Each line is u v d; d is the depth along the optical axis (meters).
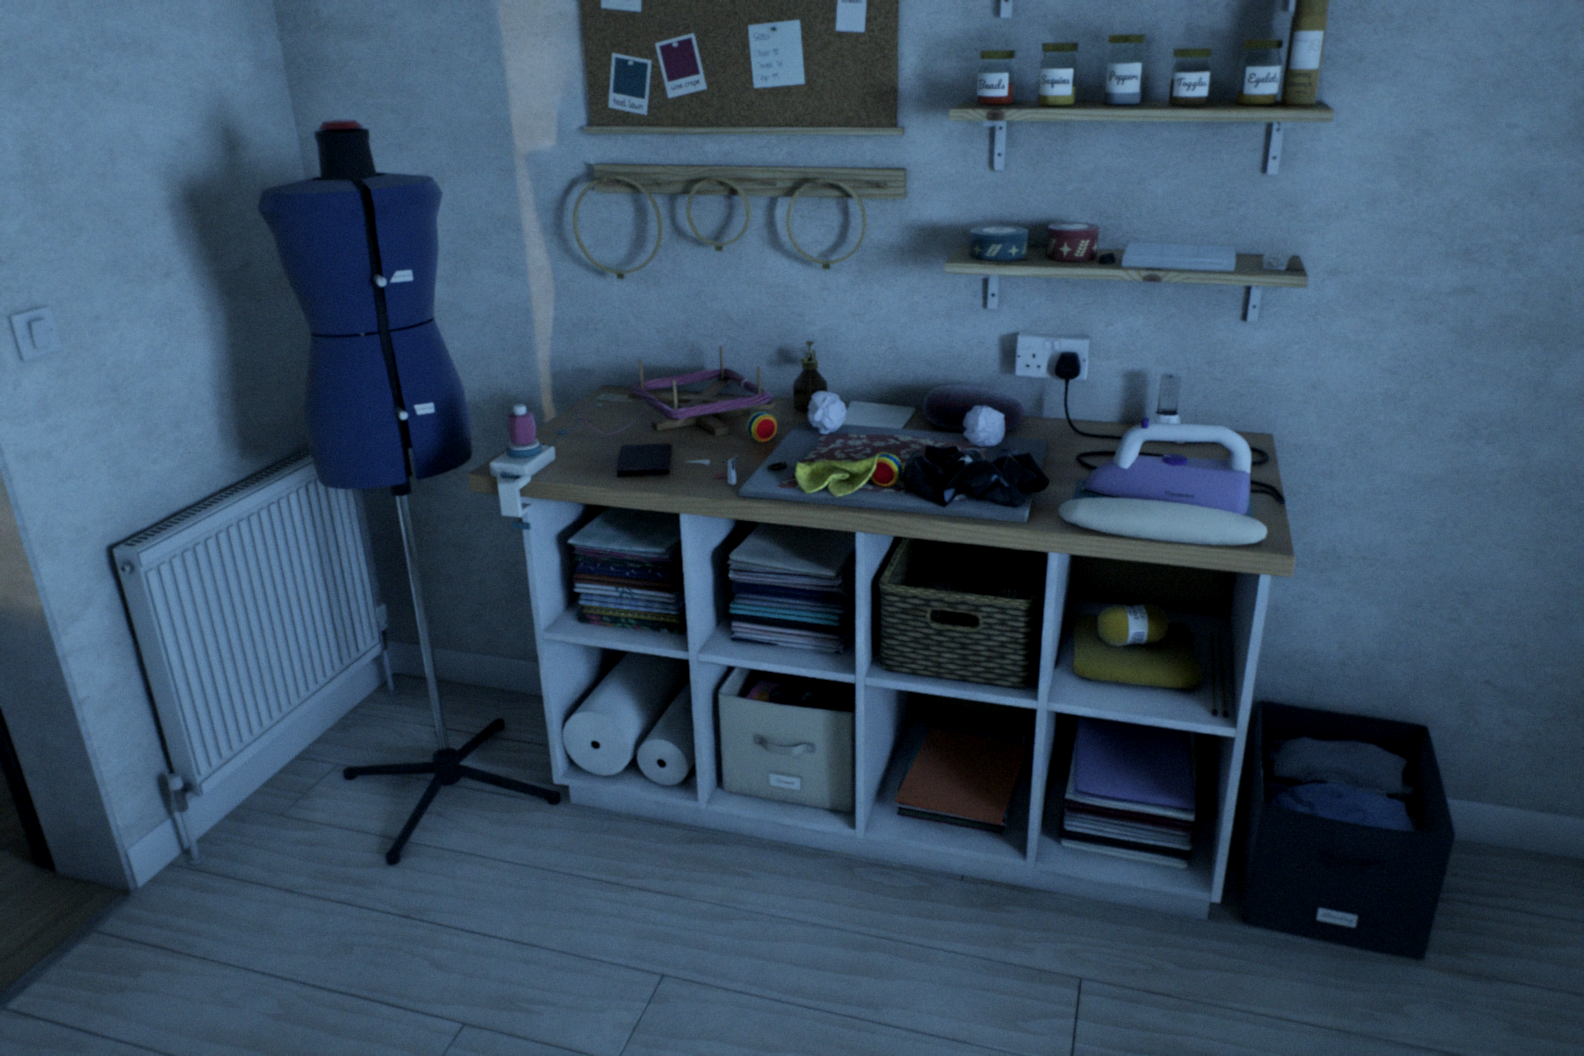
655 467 2.258
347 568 3.013
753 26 2.386
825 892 2.508
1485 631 2.431
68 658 2.347
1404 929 2.274
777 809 2.610
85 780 2.449
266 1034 2.190
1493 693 2.476
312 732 3.070
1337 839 2.240
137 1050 2.162
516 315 2.823
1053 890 2.491
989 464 2.038
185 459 2.582
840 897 2.493
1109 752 2.530
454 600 3.228
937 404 2.432
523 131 2.635
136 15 2.349
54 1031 2.208
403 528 2.585
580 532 2.575
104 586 2.412
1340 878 2.270
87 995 2.288
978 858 2.470
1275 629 2.564
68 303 2.267
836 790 2.575
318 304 2.292
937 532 2.039
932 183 2.413
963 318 2.502
